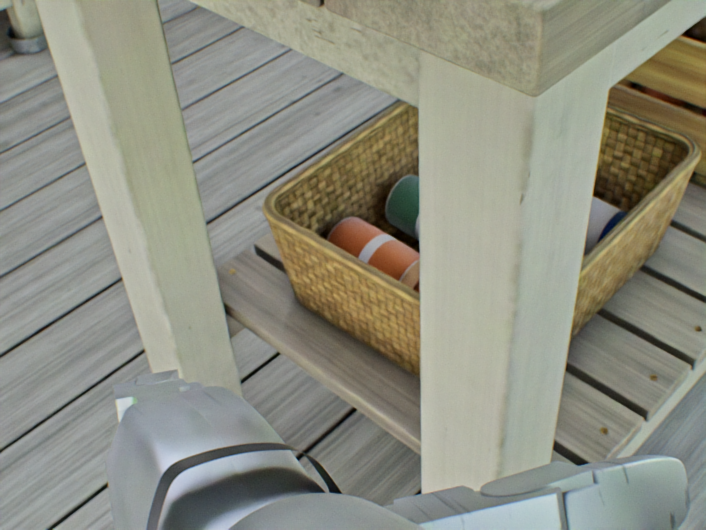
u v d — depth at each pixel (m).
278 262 1.044
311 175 0.947
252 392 1.229
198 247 0.900
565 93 0.433
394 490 1.109
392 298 0.831
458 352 0.569
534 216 0.470
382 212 1.066
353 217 0.989
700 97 1.033
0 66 1.882
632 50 0.493
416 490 1.107
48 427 1.206
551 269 0.519
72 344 1.311
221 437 0.211
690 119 1.058
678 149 0.962
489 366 0.554
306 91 1.752
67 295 1.384
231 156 1.615
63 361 1.288
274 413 1.202
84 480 1.143
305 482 0.201
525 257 0.486
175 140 0.814
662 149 0.975
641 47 0.499
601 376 0.895
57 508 1.116
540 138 0.436
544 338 0.561
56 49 0.750
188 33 1.937
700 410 1.169
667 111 1.073
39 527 1.099
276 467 0.203
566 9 0.319
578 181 0.490
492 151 0.451
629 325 0.945
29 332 1.332
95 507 1.114
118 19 0.714
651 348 0.917
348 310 0.911
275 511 0.173
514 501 0.211
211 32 1.935
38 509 1.117
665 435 1.144
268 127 1.672
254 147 1.630
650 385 0.883
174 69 1.836
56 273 1.420
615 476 0.228
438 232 0.517
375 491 1.109
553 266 0.519
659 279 0.999
